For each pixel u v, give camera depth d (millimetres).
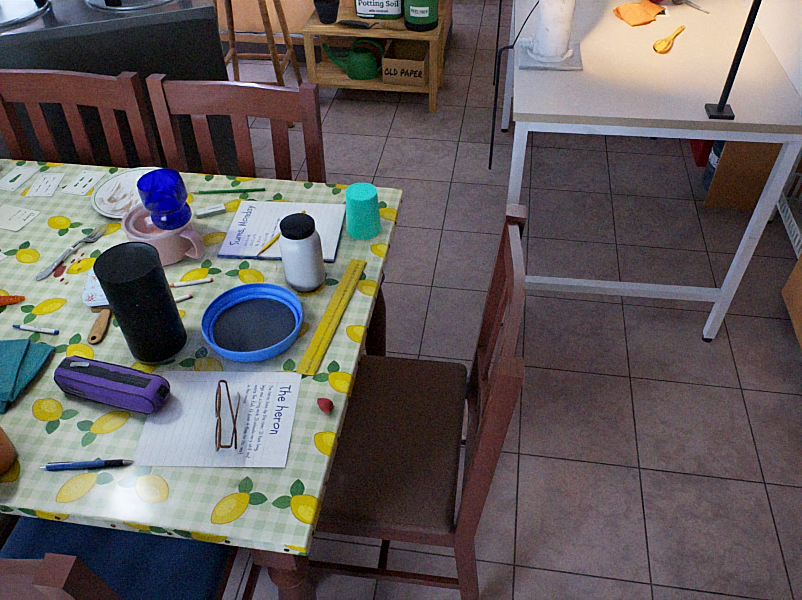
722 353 2202
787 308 2222
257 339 1235
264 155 3077
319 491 1021
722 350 2211
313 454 1067
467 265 2524
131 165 2189
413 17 3065
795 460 1916
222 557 1255
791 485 1861
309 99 1585
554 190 2855
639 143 3108
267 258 1397
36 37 1847
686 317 2319
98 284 1307
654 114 1710
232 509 1001
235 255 1402
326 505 1320
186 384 1169
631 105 1744
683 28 2060
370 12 3186
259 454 1066
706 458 1924
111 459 1065
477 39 3927
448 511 1312
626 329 2283
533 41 1917
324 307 1299
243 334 1244
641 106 1740
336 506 1318
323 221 1479
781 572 1690
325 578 1693
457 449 1416
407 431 1435
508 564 1713
